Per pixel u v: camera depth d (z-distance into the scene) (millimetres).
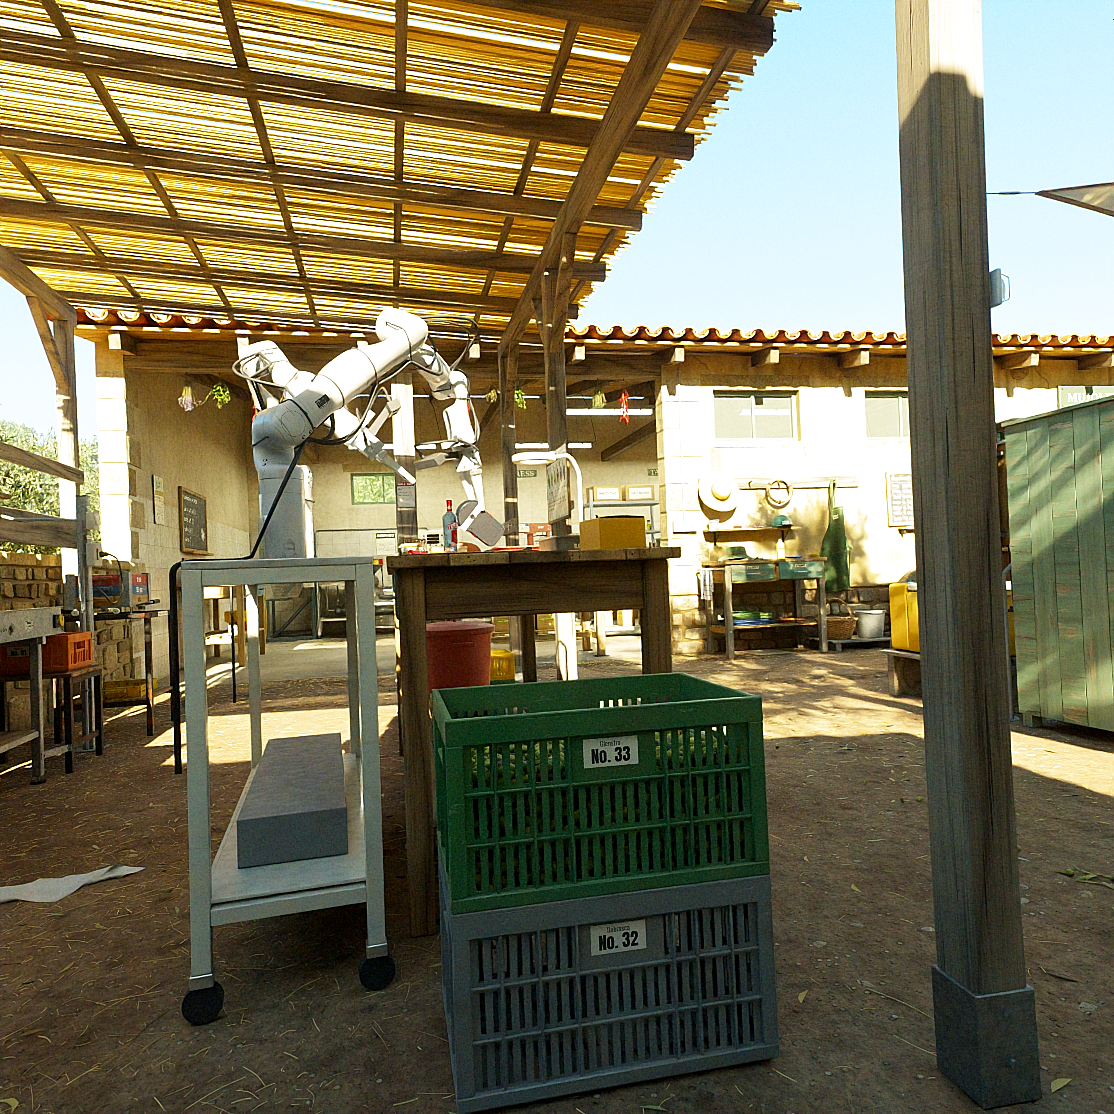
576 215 3482
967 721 1204
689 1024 1284
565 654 4030
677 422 7494
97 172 3729
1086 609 3432
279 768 2120
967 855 1203
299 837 1703
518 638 5648
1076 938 1702
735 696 1388
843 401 7872
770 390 7752
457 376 2208
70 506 5070
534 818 1231
